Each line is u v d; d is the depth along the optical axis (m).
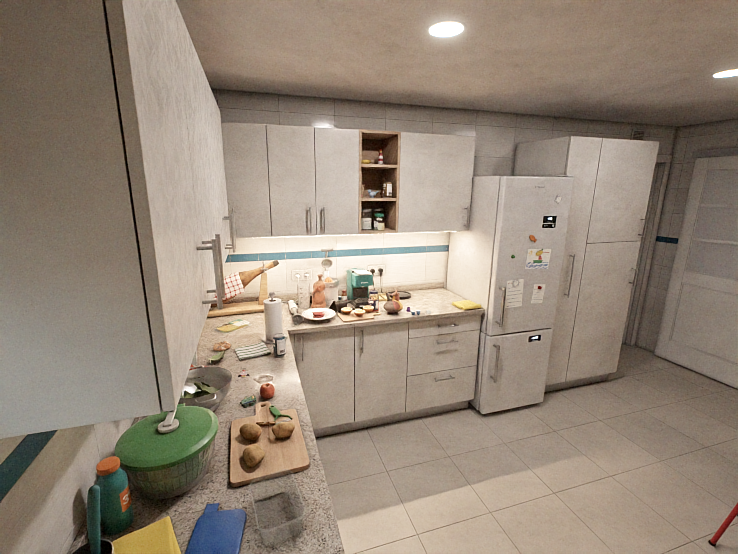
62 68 0.398
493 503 2.065
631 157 2.799
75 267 0.444
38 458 0.737
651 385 3.326
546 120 3.163
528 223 2.529
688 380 3.418
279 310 2.039
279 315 2.045
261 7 1.286
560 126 3.220
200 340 2.077
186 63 0.832
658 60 1.781
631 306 4.107
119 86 0.418
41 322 0.447
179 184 0.657
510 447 2.513
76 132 0.415
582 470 2.312
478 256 2.728
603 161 2.726
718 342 3.385
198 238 0.841
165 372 0.506
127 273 0.463
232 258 2.634
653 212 3.825
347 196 2.452
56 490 0.792
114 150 0.429
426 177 2.593
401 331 2.531
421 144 2.526
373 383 2.558
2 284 0.426
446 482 2.210
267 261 2.715
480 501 2.078
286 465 1.125
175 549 0.874
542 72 1.977
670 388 3.278
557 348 3.025
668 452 2.477
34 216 0.421
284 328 2.263
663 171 3.715
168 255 0.538
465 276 2.914
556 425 2.752
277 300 2.053
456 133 2.938
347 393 2.513
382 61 1.824
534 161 2.936
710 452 2.480
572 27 1.426
